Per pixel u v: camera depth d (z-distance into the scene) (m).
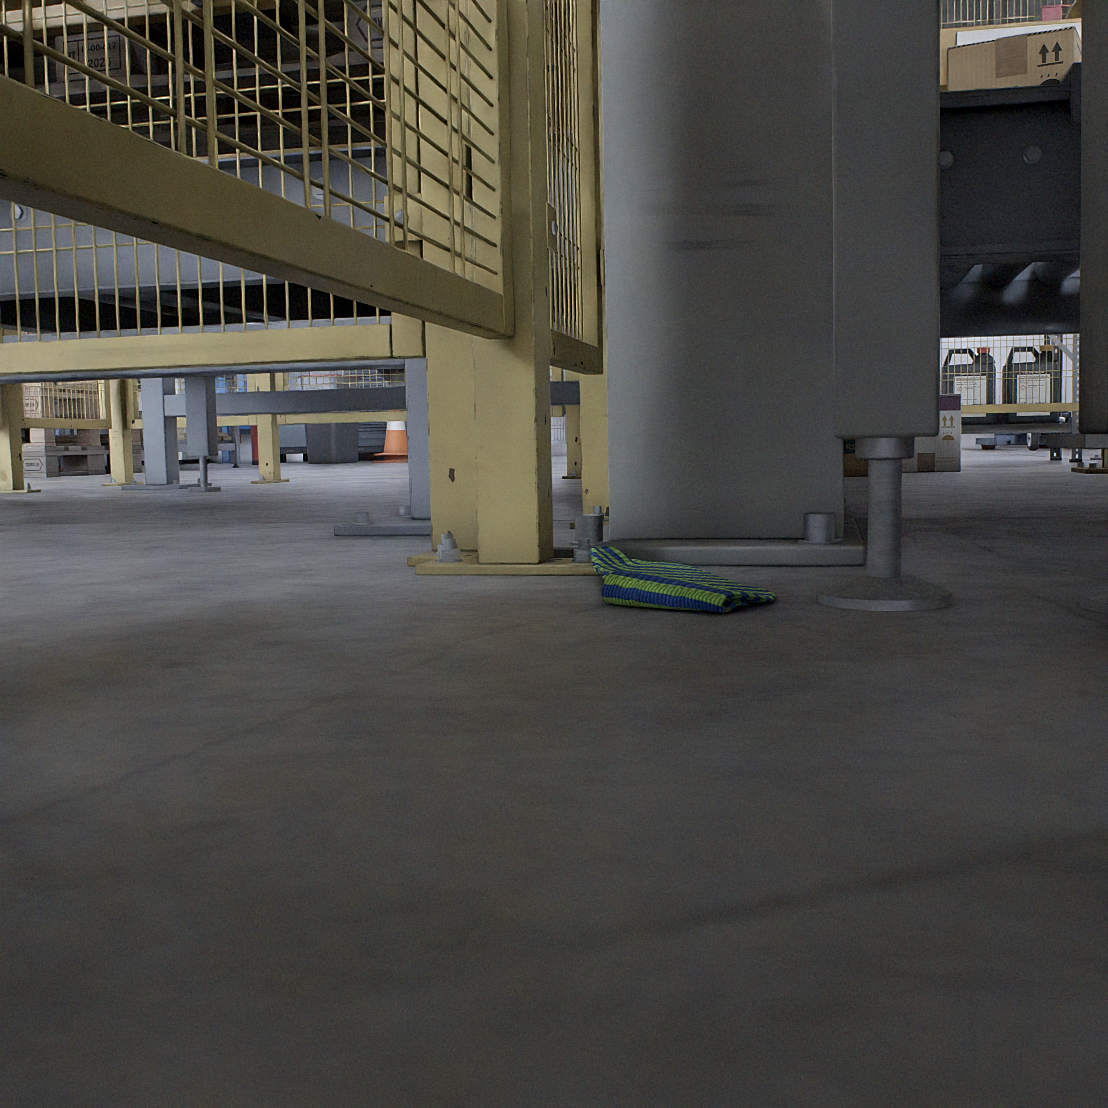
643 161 1.005
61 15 1.118
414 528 1.354
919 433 0.691
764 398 1.002
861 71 0.679
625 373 1.025
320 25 0.556
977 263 1.611
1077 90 1.507
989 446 8.768
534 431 0.909
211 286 1.763
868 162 0.683
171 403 3.270
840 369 0.697
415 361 1.430
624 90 1.003
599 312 1.370
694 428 1.017
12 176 0.341
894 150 0.679
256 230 0.490
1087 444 0.629
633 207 1.011
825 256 0.980
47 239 1.825
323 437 8.305
